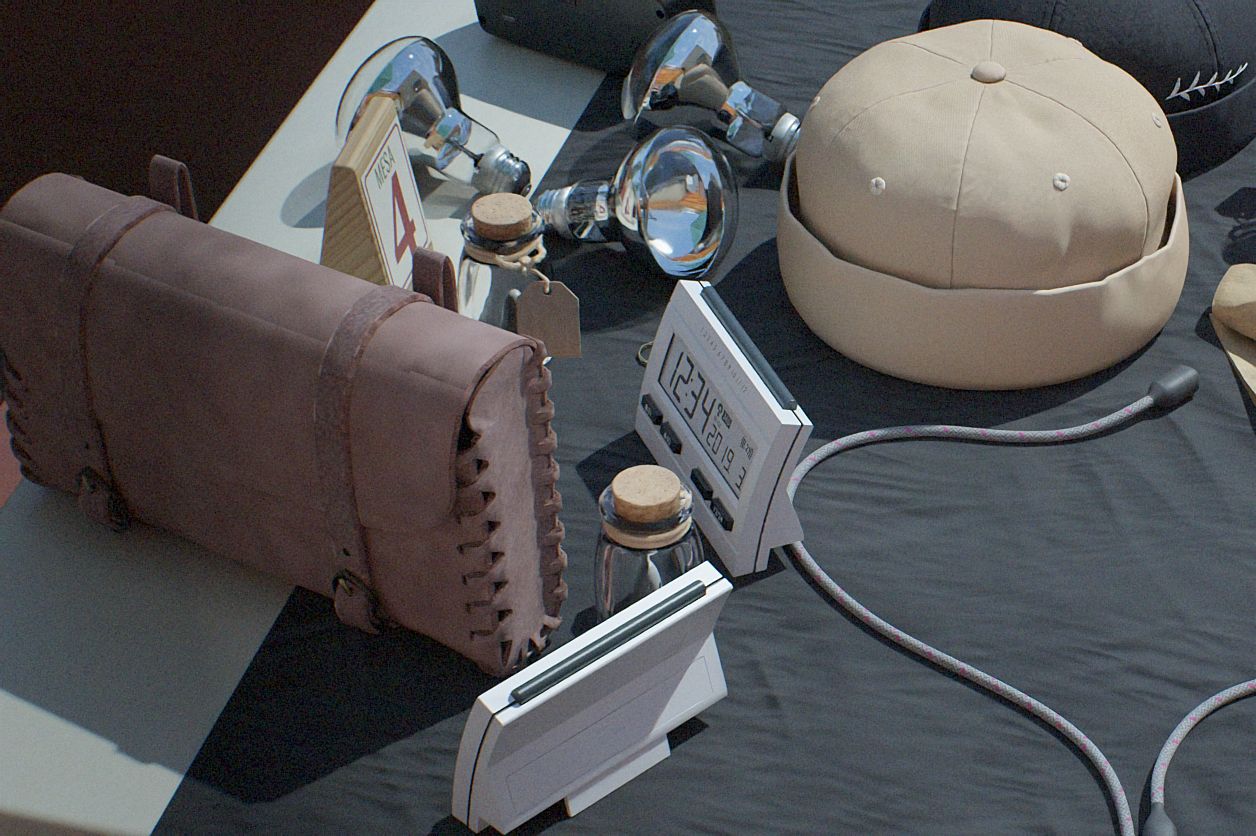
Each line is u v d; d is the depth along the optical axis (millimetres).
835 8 1959
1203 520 1575
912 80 1650
